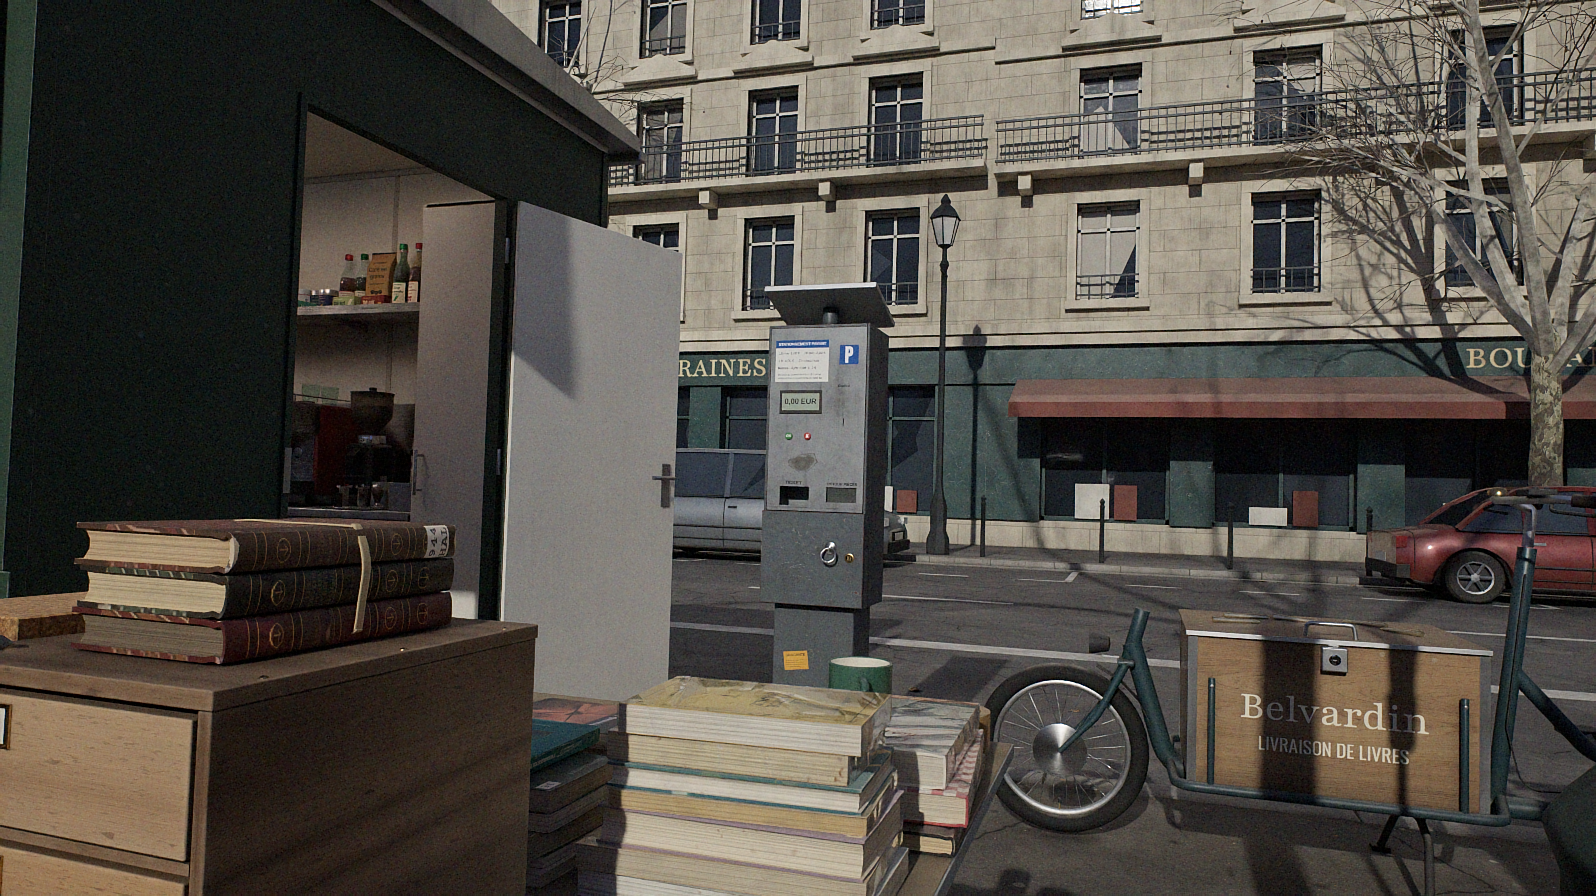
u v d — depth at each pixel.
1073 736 2.991
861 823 0.699
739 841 0.723
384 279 4.421
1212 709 2.657
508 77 3.536
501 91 3.532
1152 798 3.460
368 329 4.552
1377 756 2.551
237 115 2.505
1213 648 2.687
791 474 3.588
